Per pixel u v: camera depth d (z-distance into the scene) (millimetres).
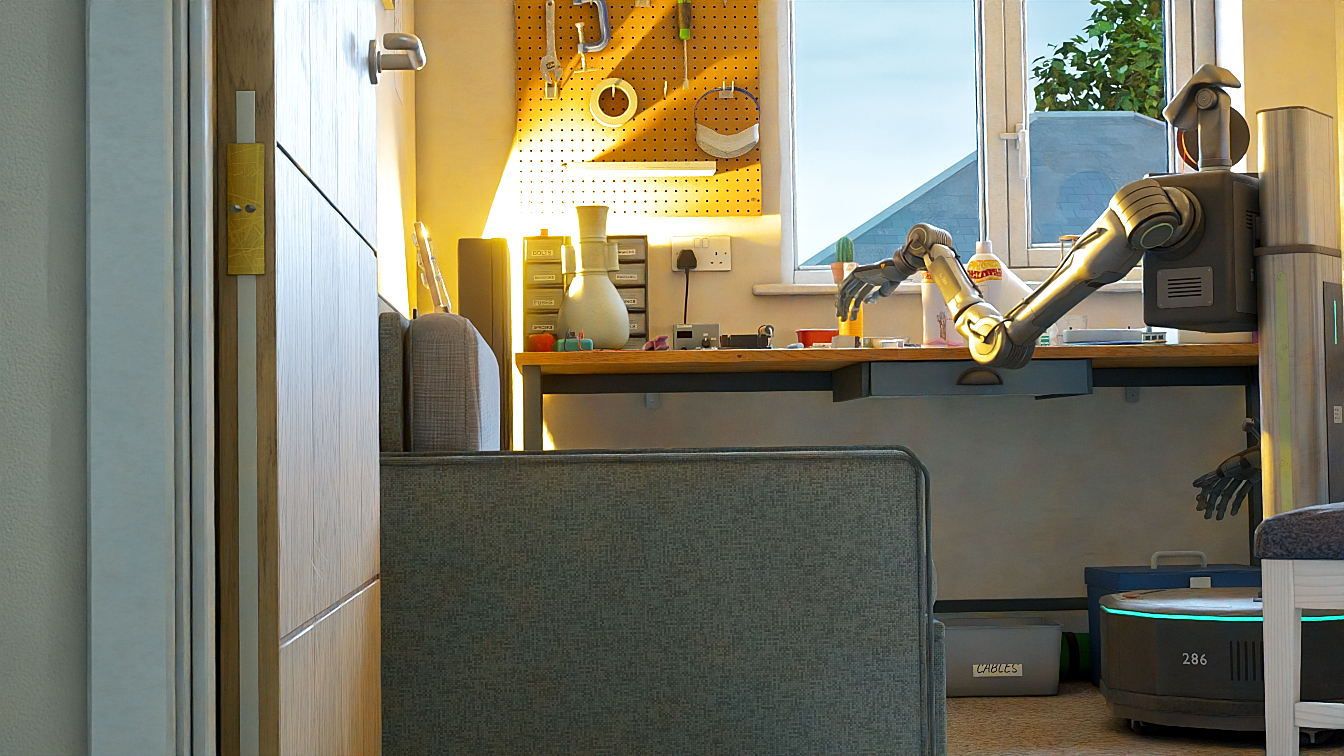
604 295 4576
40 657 1383
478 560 2576
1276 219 3826
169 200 1387
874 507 2611
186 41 1422
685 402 4924
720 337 4764
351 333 2064
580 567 2583
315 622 1744
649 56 4930
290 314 1592
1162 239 3795
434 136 4915
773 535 2604
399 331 2680
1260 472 4305
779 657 2590
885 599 2607
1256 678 3660
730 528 2600
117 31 1387
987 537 4954
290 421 1585
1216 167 3979
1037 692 4483
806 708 2591
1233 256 3812
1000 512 4958
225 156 1514
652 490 2595
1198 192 3839
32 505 1387
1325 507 2317
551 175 4904
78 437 1391
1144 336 4422
